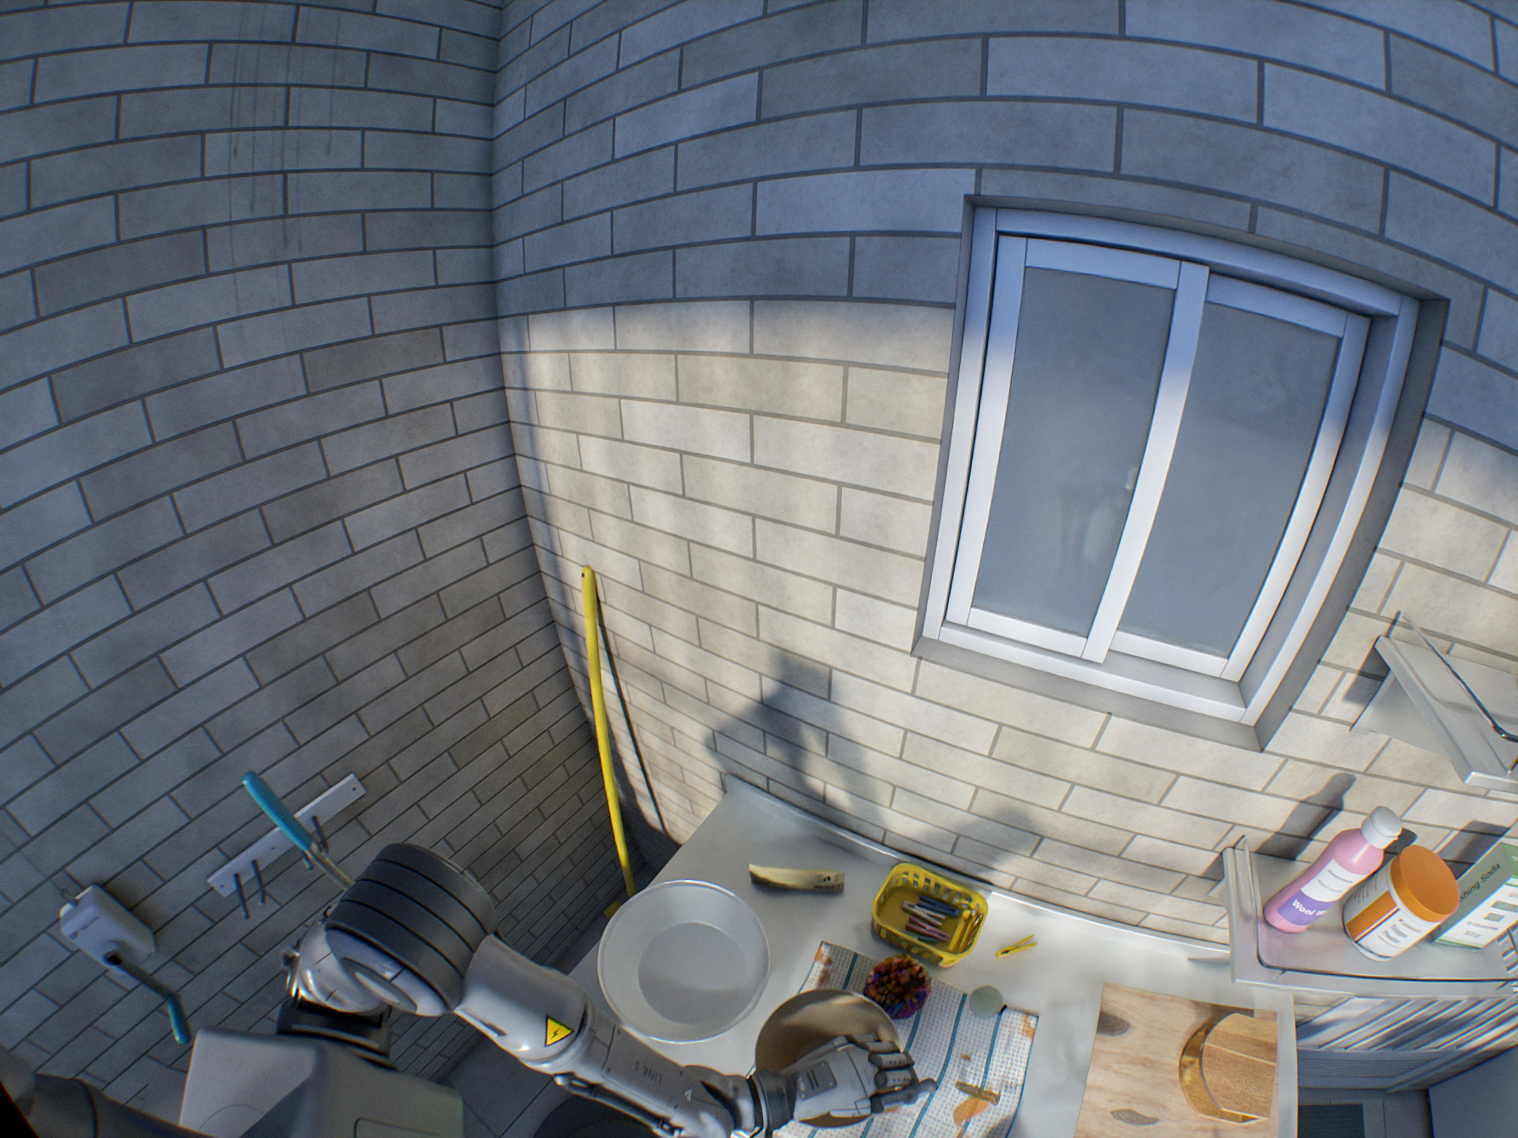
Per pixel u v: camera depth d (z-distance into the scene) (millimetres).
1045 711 520
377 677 619
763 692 727
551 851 1049
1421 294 222
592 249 554
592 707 1068
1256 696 437
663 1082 247
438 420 655
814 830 806
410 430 614
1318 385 349
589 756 1148
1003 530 534
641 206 497
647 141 458
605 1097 202
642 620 804
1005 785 589
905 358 443
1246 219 266
